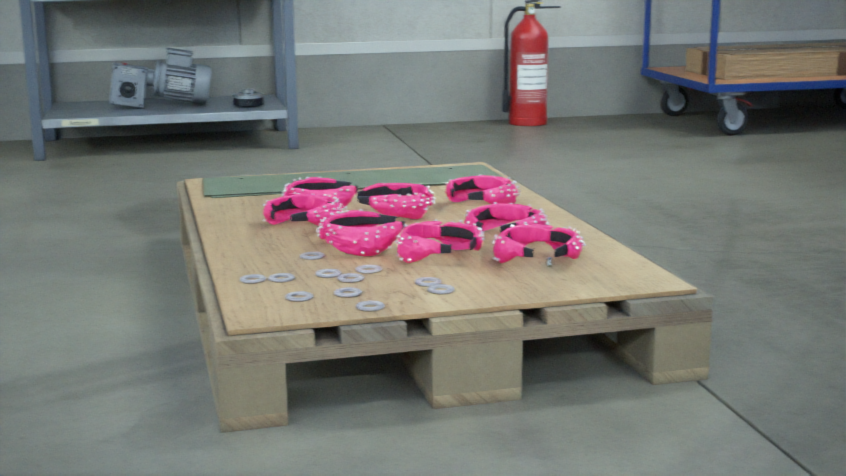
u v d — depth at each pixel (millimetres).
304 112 4477
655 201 3164
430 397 1778
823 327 2123
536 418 1729
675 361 1853
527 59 4409
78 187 3422
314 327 1706
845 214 2993
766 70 4257
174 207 3148
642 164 3690
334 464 1583
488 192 2362
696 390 1831
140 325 2171
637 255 2051
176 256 2651
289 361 1688
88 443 1658
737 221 2930
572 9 4606
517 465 1575
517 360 1781
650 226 2887
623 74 4721
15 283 2450
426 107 4577
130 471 1568
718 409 1756
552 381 1875
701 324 1848
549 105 4686
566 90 4686
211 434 1684
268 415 1701
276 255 2074
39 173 3639
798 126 4411
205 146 4099
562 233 2034
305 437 1671
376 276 1937
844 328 2116
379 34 4464
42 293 2378
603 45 4669
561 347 2031
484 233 2217
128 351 2032
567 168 3637
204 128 4410
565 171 3590
